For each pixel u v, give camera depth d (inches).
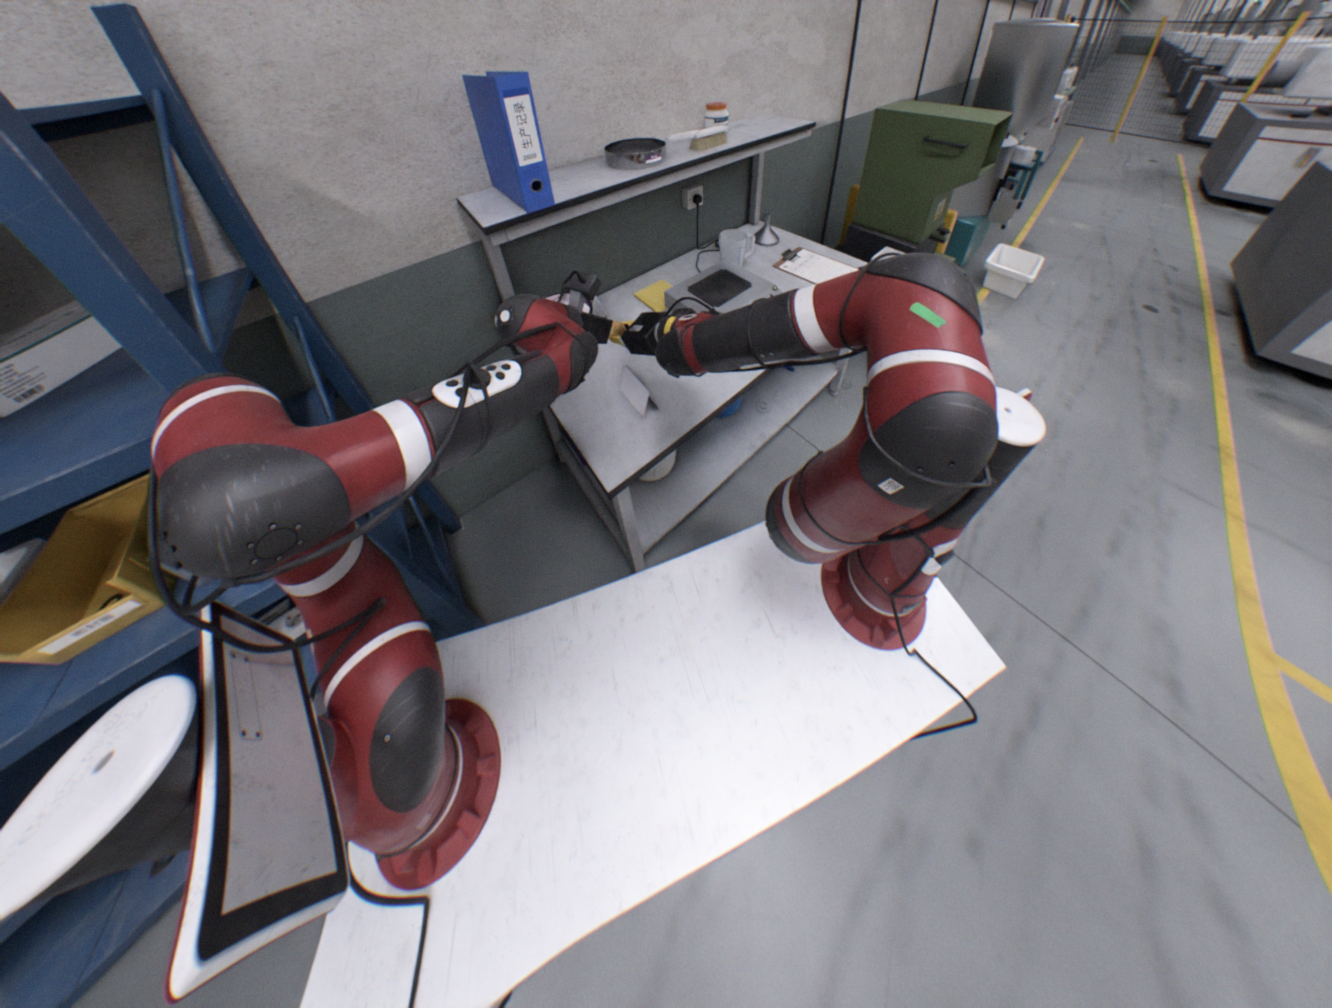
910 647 24.77
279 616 33.11
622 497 38.55
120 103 21.19
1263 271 77.62
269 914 8.50
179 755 8.75
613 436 39.41
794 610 27.77
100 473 15.88
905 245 72.15
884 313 14.40
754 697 23.57
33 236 12.26
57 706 18.04
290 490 10.40
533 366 19.33
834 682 23.74
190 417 11.46
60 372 20.06
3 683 18.98
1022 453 15.22
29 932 27.45
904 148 67.67
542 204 37.38
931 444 10.84
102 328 22.13
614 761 21.29
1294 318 62.11
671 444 38.19
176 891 27.81
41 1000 25.66
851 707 22.47
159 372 16.20
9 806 23.73
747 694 23.75
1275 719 33.18
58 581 20.94
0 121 11.11
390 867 17.52
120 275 14.29
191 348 17.07
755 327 20.13
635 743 22.00
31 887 7.28
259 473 10.18
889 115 67.65
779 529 20.57
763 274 62.98
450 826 18.19
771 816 18.69
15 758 17.68
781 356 19.67
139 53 22.86
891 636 25.23
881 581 23.74
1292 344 63.06
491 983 15.09
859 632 25.77
